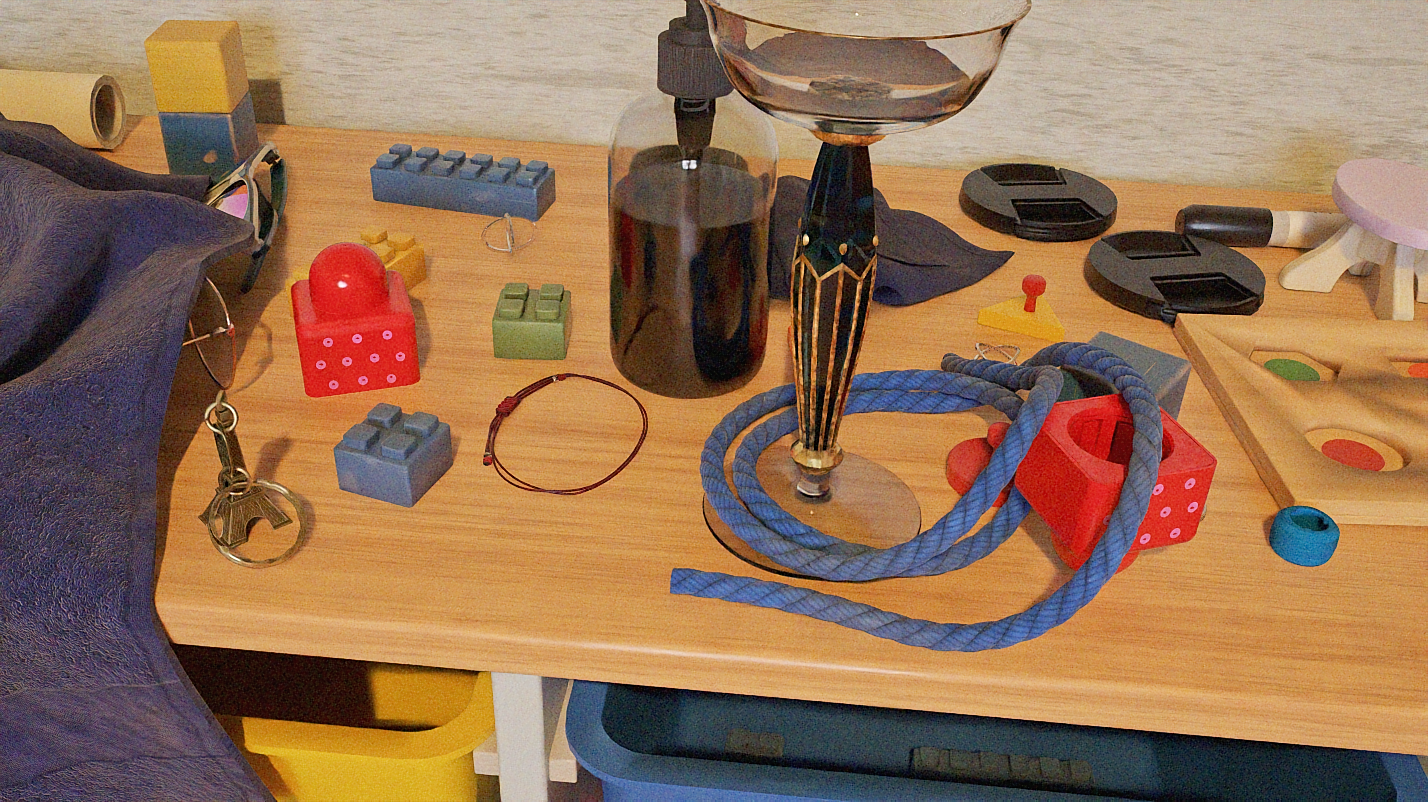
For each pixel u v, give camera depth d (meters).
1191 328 0.596
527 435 0.521
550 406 0.540
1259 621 0.442
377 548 0.458
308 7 0.780
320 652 0.436
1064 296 0.643
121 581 0.431
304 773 0.495
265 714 0.731
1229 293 0.641
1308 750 0.544
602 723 0.488
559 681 0.488
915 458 0.518
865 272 0.421
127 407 0.475
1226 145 0.776
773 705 0.752
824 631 0.429
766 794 0.461
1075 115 0.774
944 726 0.742
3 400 0.458
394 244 0.616
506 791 0.480
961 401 0.536
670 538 0.468
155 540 0.447
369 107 0.811
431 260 0.652
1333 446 0.528
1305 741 0.418
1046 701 0.419
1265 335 0.593
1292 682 0.417
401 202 0.707
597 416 0.535
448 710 0.739
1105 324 0.620
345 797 0.502
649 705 0.622
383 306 0.539
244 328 0.587
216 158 0.717
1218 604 0.448
